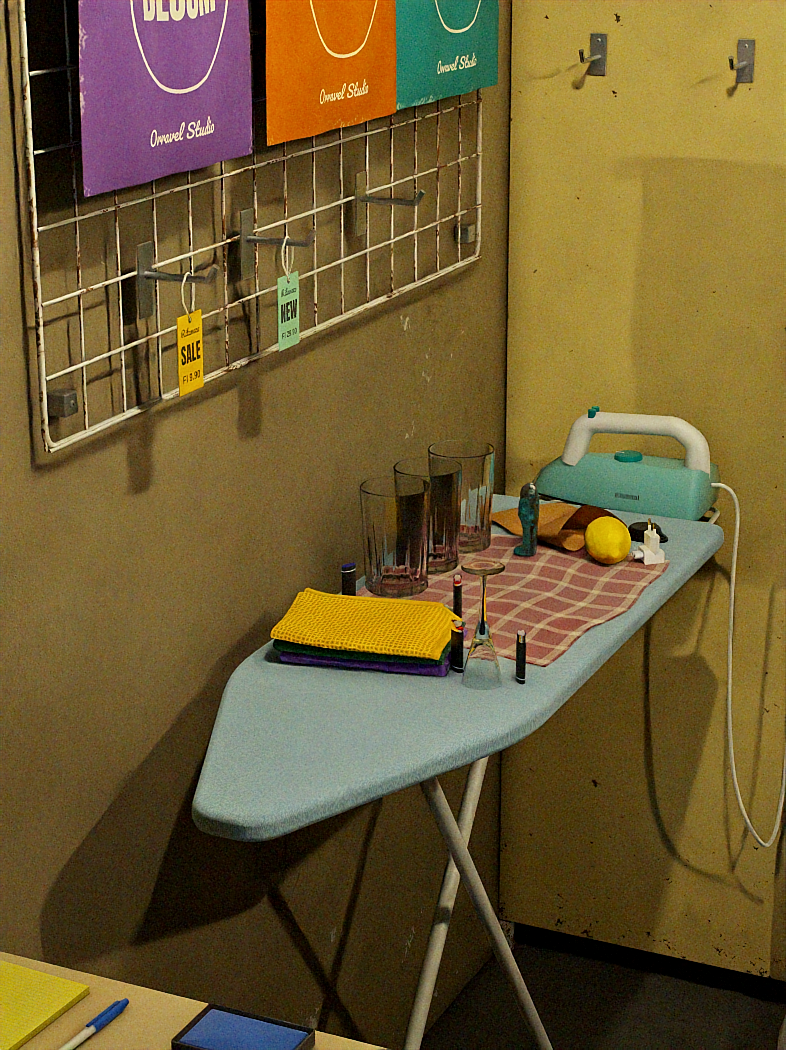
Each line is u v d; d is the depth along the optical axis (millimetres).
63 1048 1920
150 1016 1986
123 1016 1986
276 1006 2891
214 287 2483
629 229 3195
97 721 2373
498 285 3276
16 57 2075
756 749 3351
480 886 2750
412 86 2735
